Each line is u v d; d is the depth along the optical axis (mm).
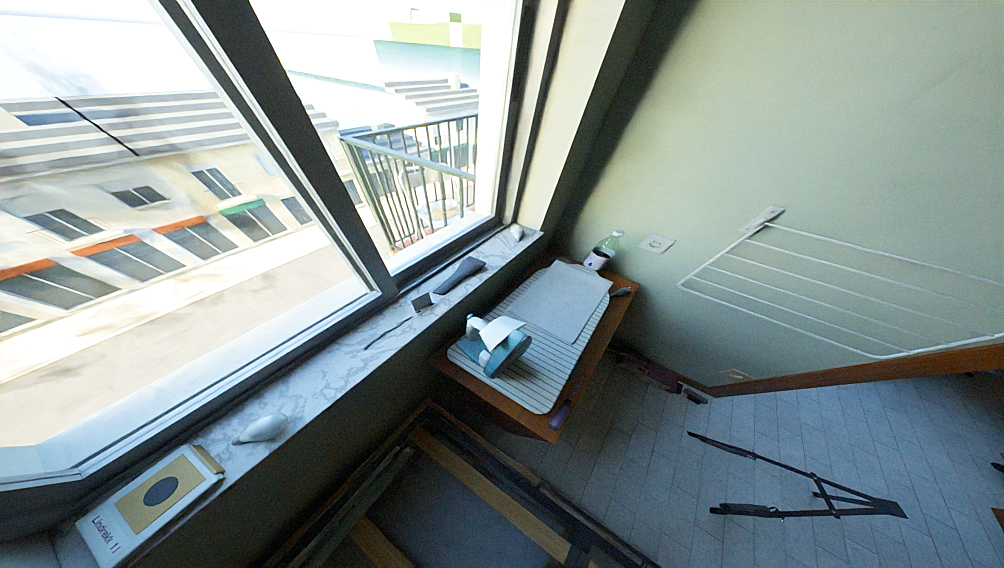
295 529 817
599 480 1044
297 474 551
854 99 453
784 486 1065
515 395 567
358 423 654
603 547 714
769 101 505
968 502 1060
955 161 445
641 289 1052
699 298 934
